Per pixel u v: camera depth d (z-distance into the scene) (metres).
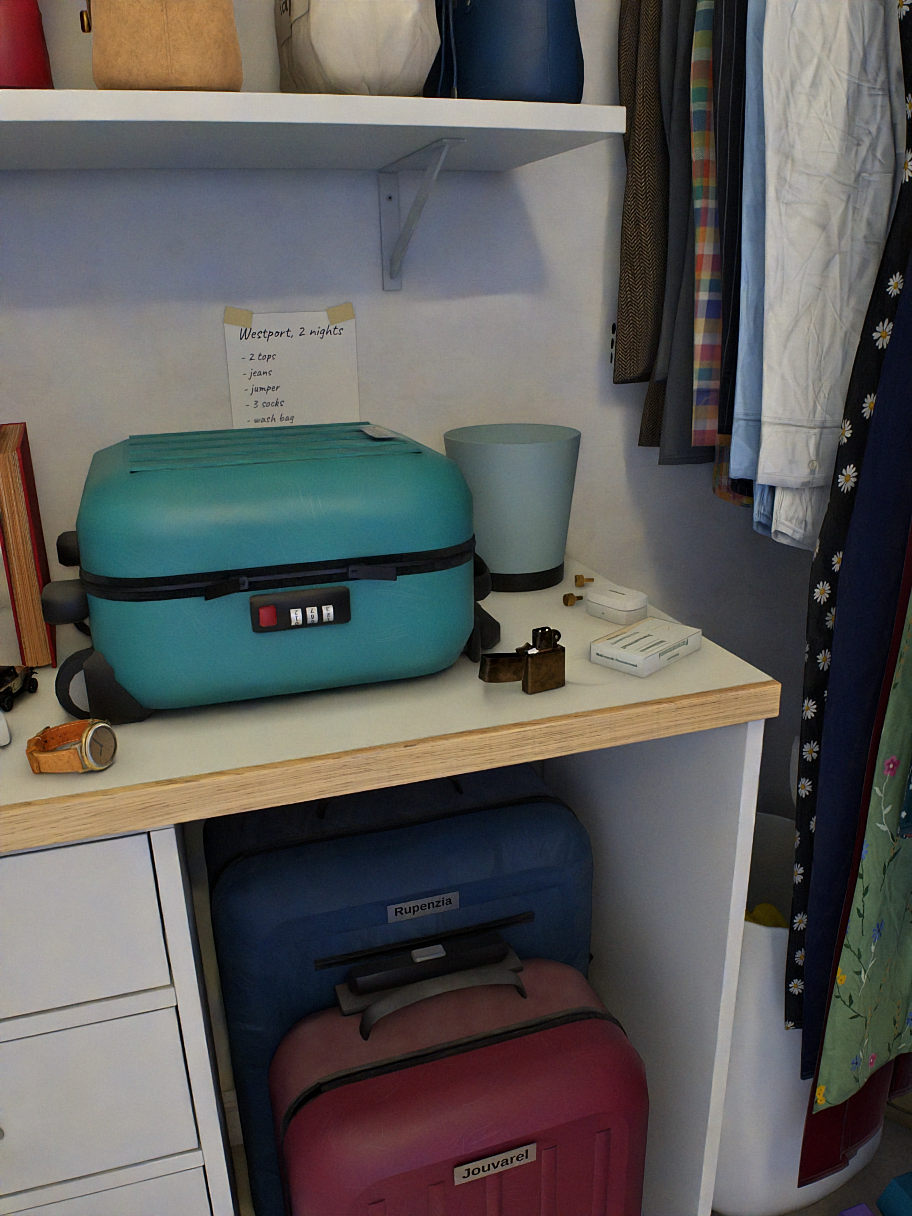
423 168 1.051
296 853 1.026
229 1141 1.368
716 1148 1.025
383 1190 0.824
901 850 0.875
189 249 1.019
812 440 0.923
